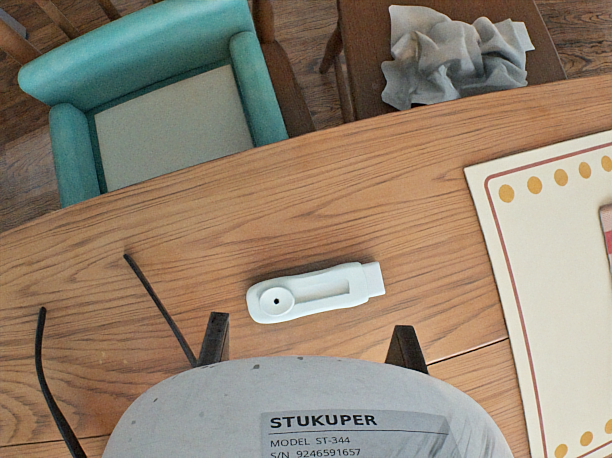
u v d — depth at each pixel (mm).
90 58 424
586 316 312
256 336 321
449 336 318
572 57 1110
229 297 323
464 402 64
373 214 325
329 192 327
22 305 325
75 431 317
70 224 328
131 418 59
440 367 317
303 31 1122
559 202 319
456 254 322
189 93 545
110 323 323
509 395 314
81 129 512
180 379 63
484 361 317
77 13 1142
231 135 541
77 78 450
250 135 541
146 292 324
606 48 1111
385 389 59
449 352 318
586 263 315
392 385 60
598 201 318
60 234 328
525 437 312
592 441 305
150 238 327
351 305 302
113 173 540
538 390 309
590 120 328
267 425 50
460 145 328
